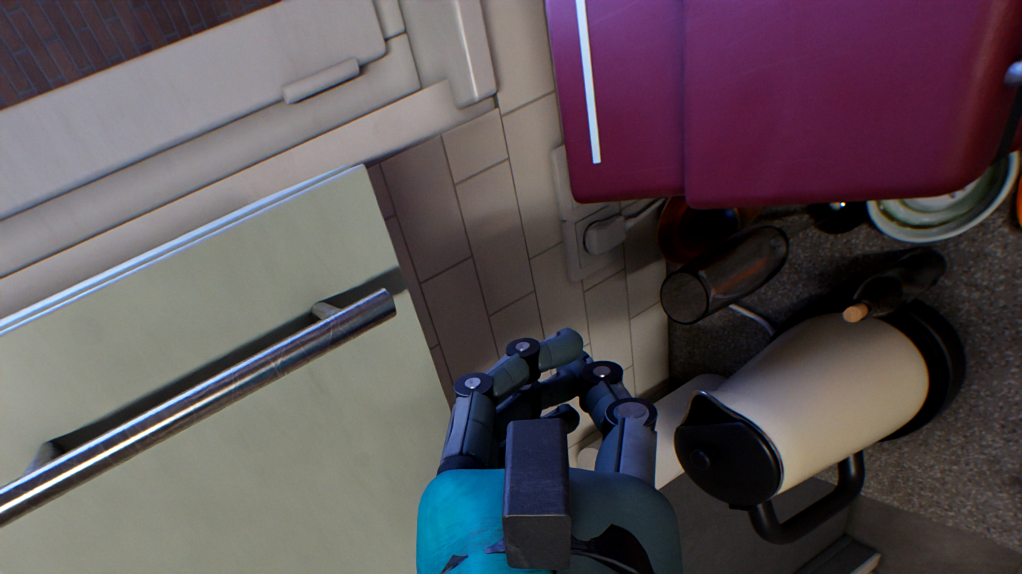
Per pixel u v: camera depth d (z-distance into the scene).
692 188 0.319
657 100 0.337
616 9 0.328
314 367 0.229
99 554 0.224
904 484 0.575
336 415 0.244
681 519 1.207
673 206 0.572
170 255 0.187
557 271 0.623
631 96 0.351
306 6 0.439
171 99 0.428
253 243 0.196
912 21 0.203
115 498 0.216
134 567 0.234
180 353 0.202
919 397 0.477
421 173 0.503
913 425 0.517
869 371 0.464
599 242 0.595
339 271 0.215
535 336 0.652
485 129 0.511
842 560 1.648
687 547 1.279
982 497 0.514
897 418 0.482
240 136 0.477
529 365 0.187
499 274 0.590
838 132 0.242
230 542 0.250
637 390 0.783
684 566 1.316
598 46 0.352
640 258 0.671
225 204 0.450
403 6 0.484
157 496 0.224
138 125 0.426
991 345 0.445
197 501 0.233
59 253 0.416
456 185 0.523
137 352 0.196
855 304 0.440
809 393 0.464
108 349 0.191
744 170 0.287
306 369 0.228
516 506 0.101
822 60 0.233
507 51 0.488
